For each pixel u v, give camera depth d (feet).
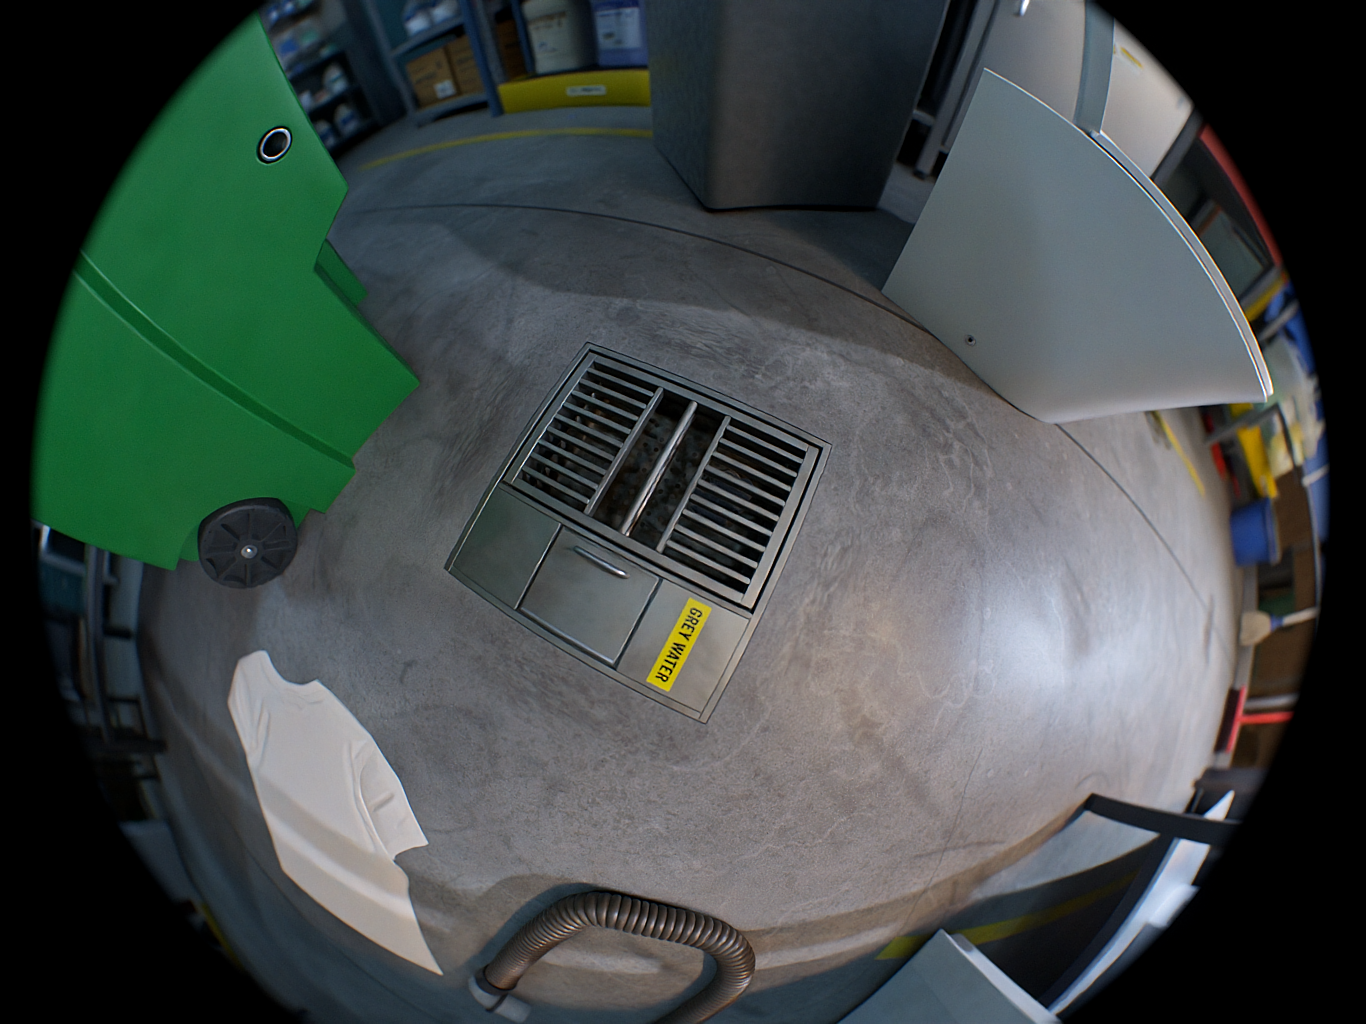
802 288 1.413
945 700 0.943
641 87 2.048
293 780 0.759
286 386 0.770
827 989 0.514
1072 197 0.413
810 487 1.159
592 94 2.204
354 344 0.927
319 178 0.417
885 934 0.623
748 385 1.266
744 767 0.919
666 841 0.844
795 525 1.125
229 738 0.756
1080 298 0.635
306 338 0.742
